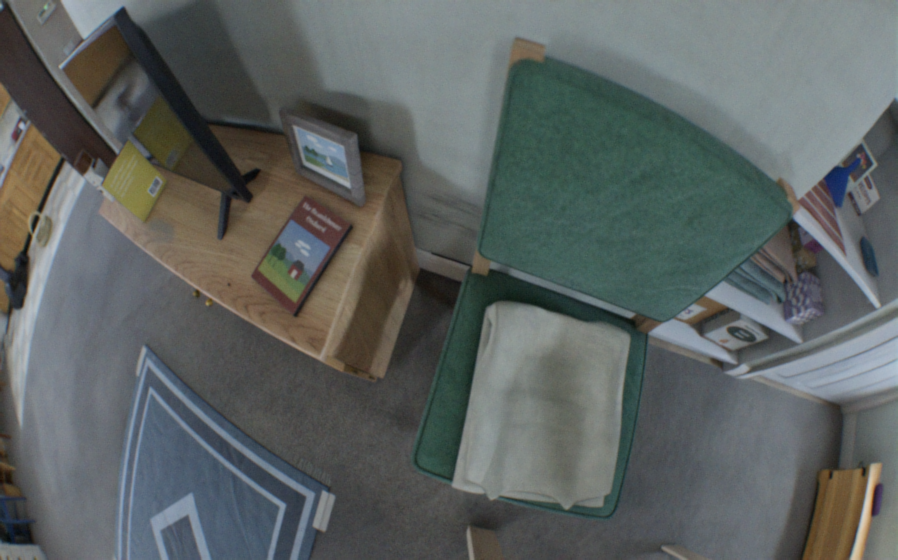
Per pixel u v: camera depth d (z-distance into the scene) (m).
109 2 0.288
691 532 0.781
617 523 0.837
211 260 0.562
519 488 0.486
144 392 0.955
